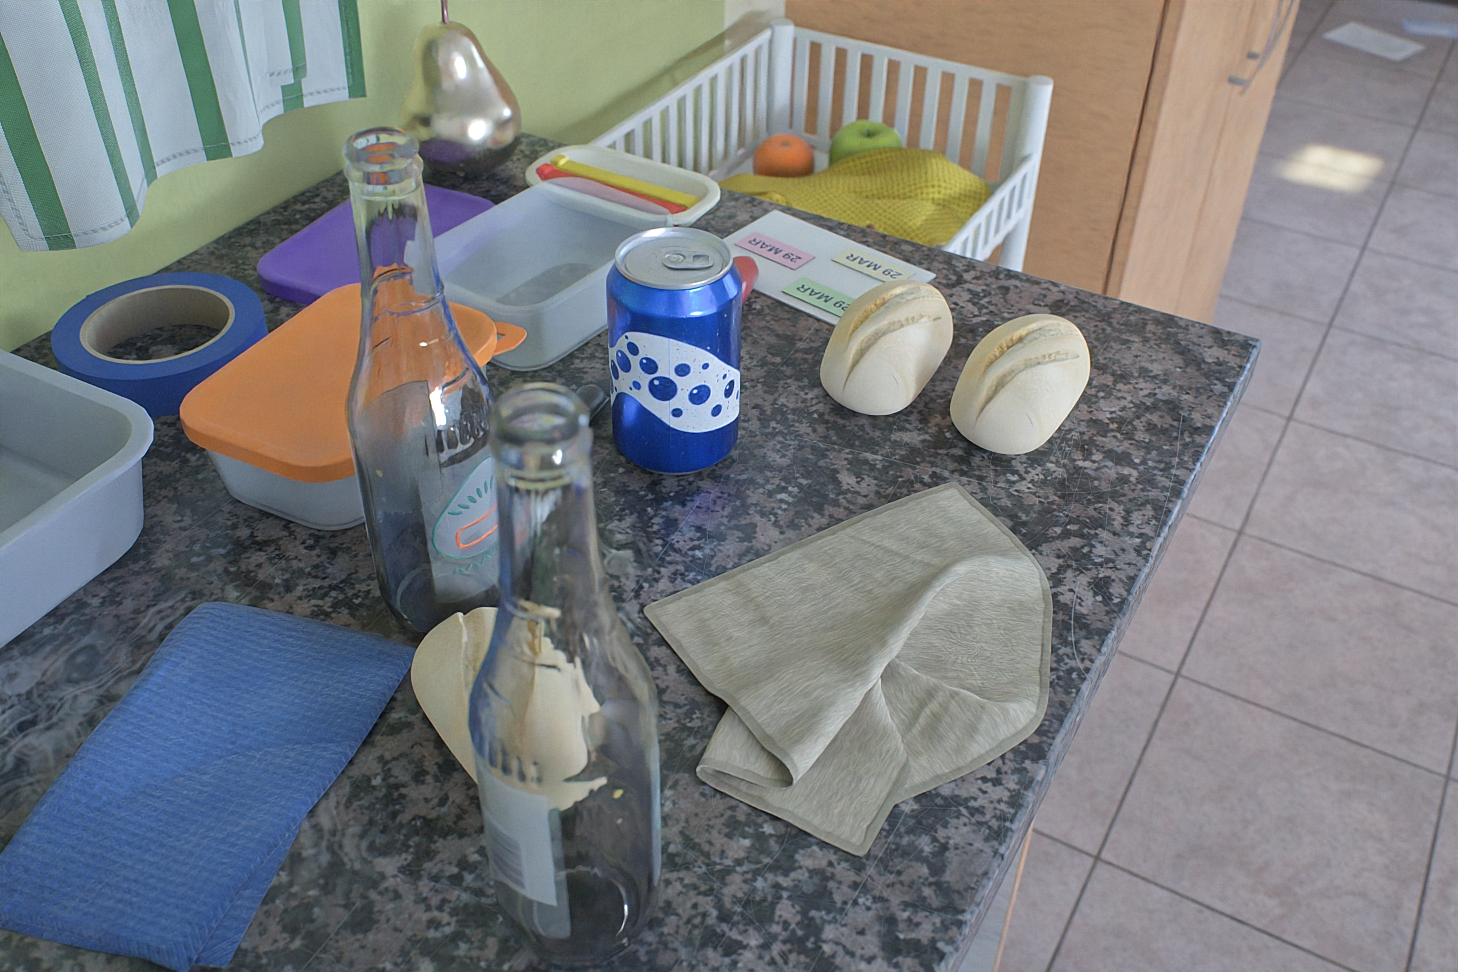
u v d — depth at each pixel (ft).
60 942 1.616
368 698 1.909
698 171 4.438
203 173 2.853
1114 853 5.136
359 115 3.199
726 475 2.332
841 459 2.373
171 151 2.568
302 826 1.753
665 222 2.917
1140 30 4.314
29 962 1.596
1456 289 8.439
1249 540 6.553
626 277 2.111
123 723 1.834
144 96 2.478
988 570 2.081
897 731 1.868
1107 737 5.577
